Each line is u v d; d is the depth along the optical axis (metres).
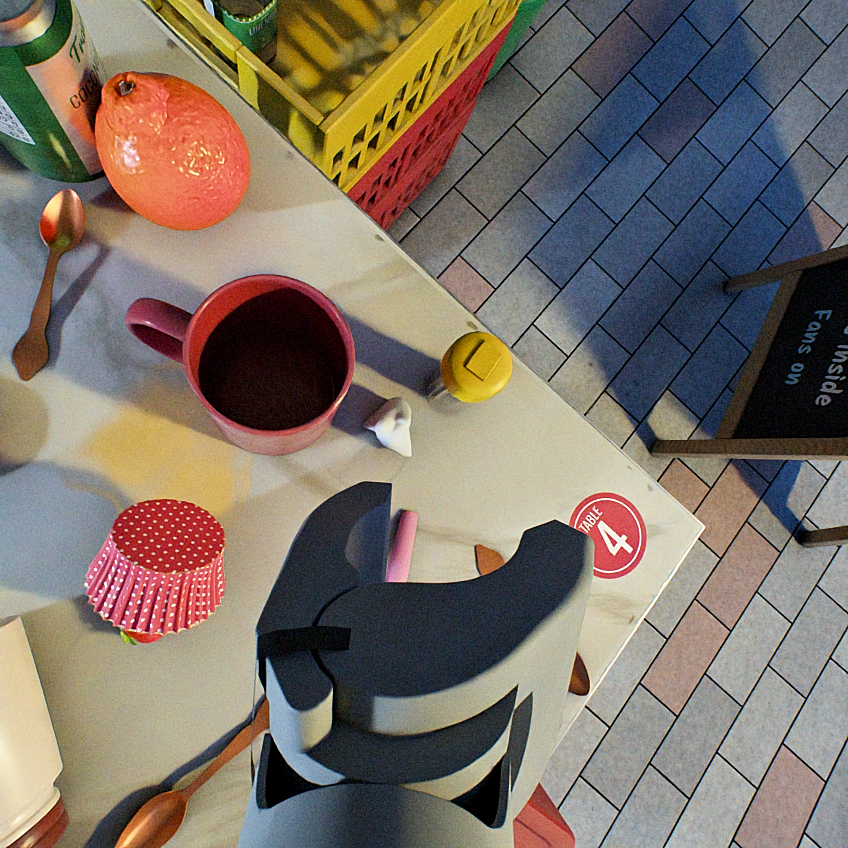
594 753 1.174
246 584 0.383
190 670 0.370
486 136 1.308
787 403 1.078
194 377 0.306
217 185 0.352
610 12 1.420
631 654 1.217
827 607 1.328
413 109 0.812
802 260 1.231
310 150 0.653
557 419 0.445
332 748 0.148
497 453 0.431
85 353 0.381
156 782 0.358
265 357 0.401
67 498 0.368
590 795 1.160
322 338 0.374
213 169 0.345
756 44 1.496
